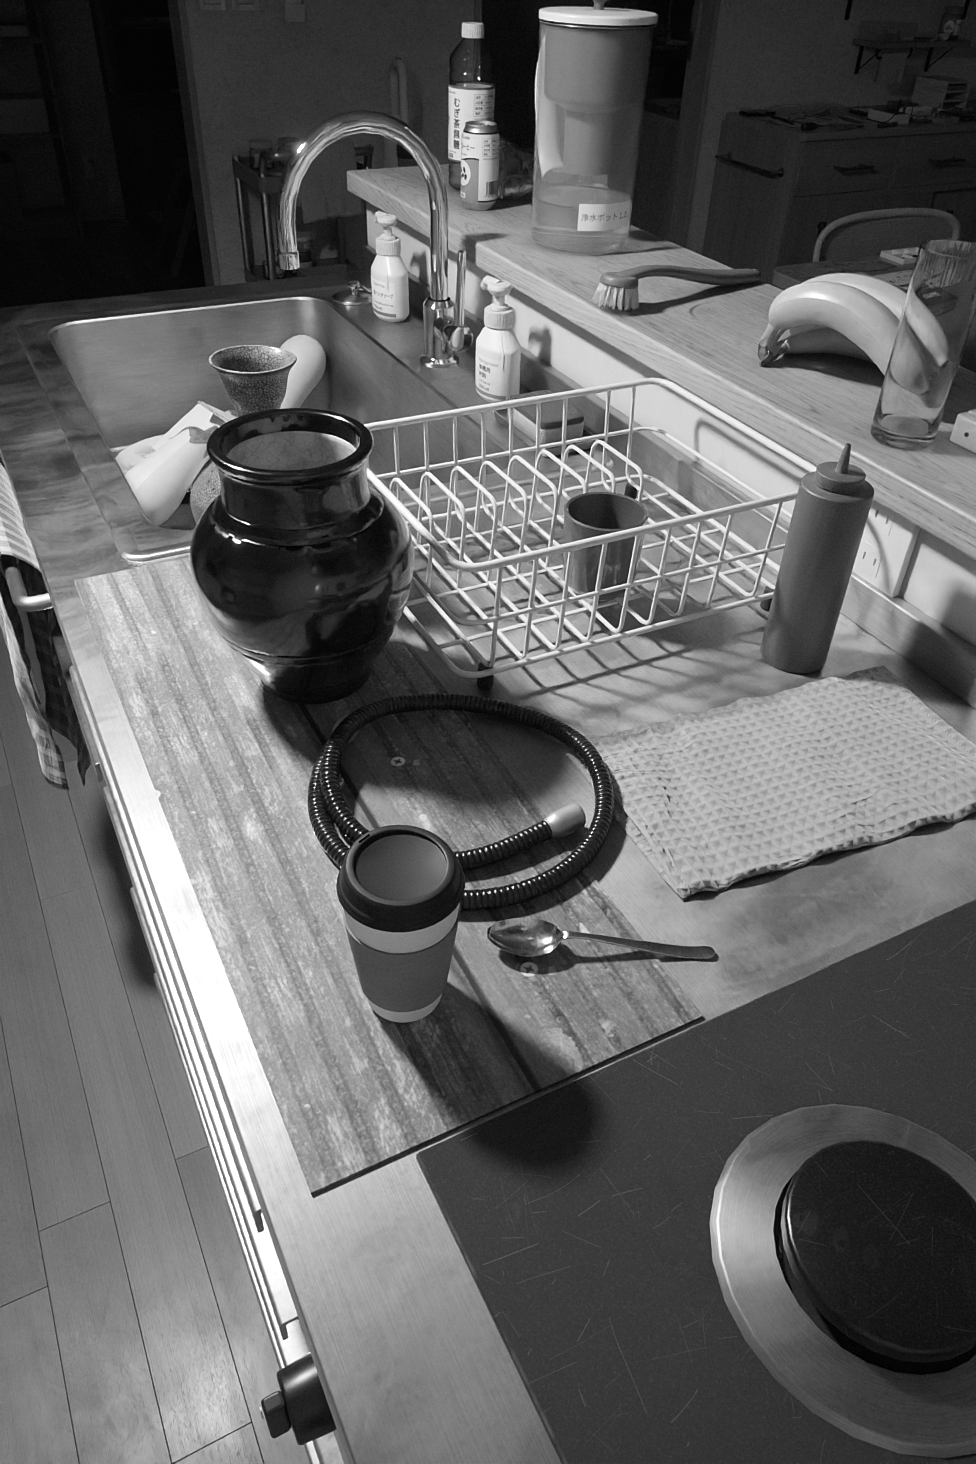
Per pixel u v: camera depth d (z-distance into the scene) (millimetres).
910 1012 593
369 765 750
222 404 1639
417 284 1556
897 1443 423
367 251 1693
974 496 794
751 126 3437
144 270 4606
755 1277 471
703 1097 546
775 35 3464
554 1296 466
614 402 1196
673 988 605
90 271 4567
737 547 1030
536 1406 433
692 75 3474
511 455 1009
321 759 721
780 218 3431
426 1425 430
